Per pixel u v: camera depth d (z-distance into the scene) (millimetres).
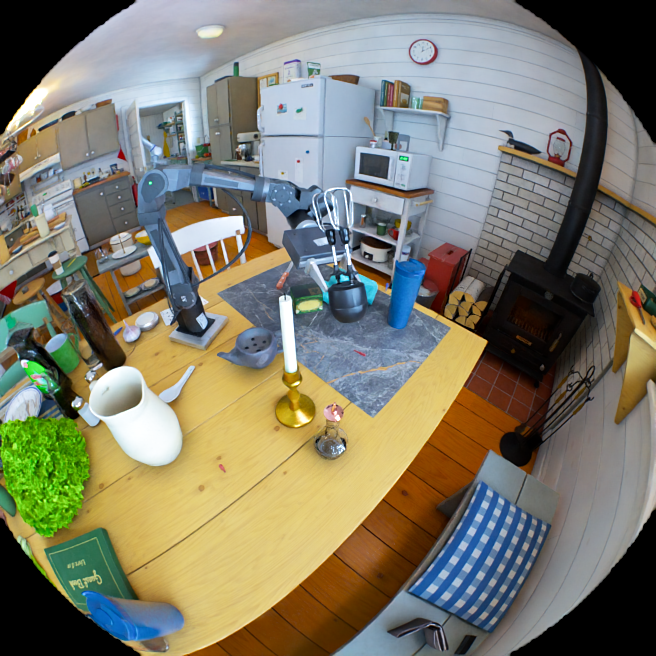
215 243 2672
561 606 193
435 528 927
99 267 1618
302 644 549
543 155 1290
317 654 511
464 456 1188
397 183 1815
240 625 234
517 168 1465
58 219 1342
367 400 580
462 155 1726
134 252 1783
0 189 726
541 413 1341
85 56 784
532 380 1548
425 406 568
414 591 448
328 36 1747
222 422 523
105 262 1678
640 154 602
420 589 448
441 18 1067
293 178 2135
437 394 592
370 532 934
